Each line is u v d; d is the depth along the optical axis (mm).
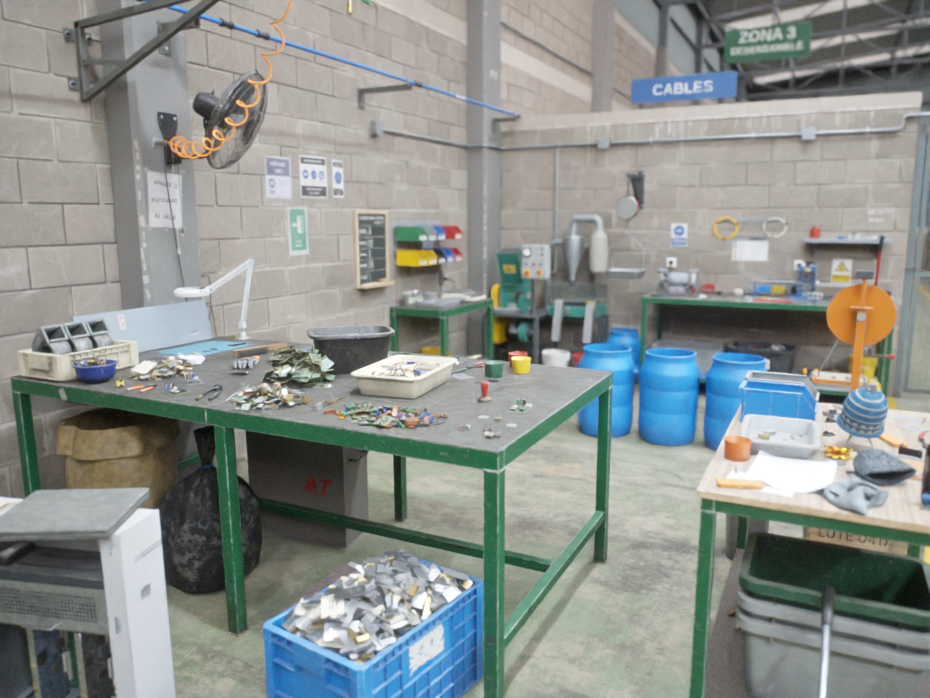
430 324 6837
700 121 6580
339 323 5560
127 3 3493
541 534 3578
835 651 1937
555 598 2973
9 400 3330
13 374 3336
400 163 6163
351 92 5473
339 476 3382
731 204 6575
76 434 3010
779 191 6381
